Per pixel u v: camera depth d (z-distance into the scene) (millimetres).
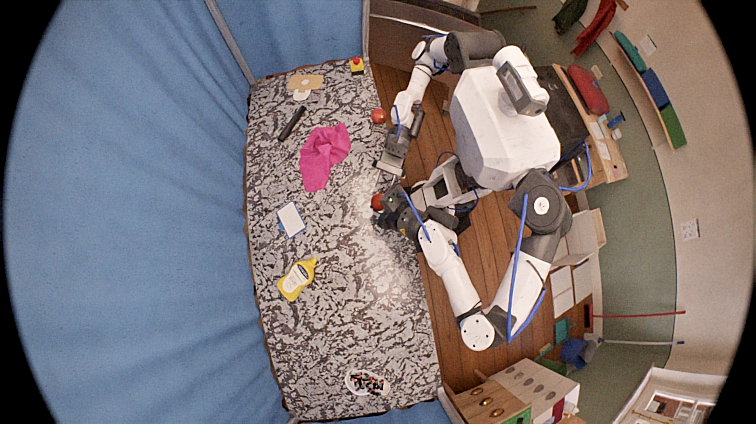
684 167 439
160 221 358
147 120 312
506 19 2029
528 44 1884
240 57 780
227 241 682
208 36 540
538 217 335
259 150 928
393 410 722
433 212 591
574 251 1640
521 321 355
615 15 576
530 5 1515
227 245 680
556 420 722
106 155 181
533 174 352
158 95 329
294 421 651
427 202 976
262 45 815
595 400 781
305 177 907
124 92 208
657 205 793
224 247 660
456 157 790
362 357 779
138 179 289
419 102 733
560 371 1291
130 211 257
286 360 754
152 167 344
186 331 371
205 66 556
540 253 338
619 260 1283
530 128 356
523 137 357
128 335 187
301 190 900
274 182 900
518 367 1359
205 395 340
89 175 140
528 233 1731
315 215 882
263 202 880
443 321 1552
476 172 475
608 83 1042
